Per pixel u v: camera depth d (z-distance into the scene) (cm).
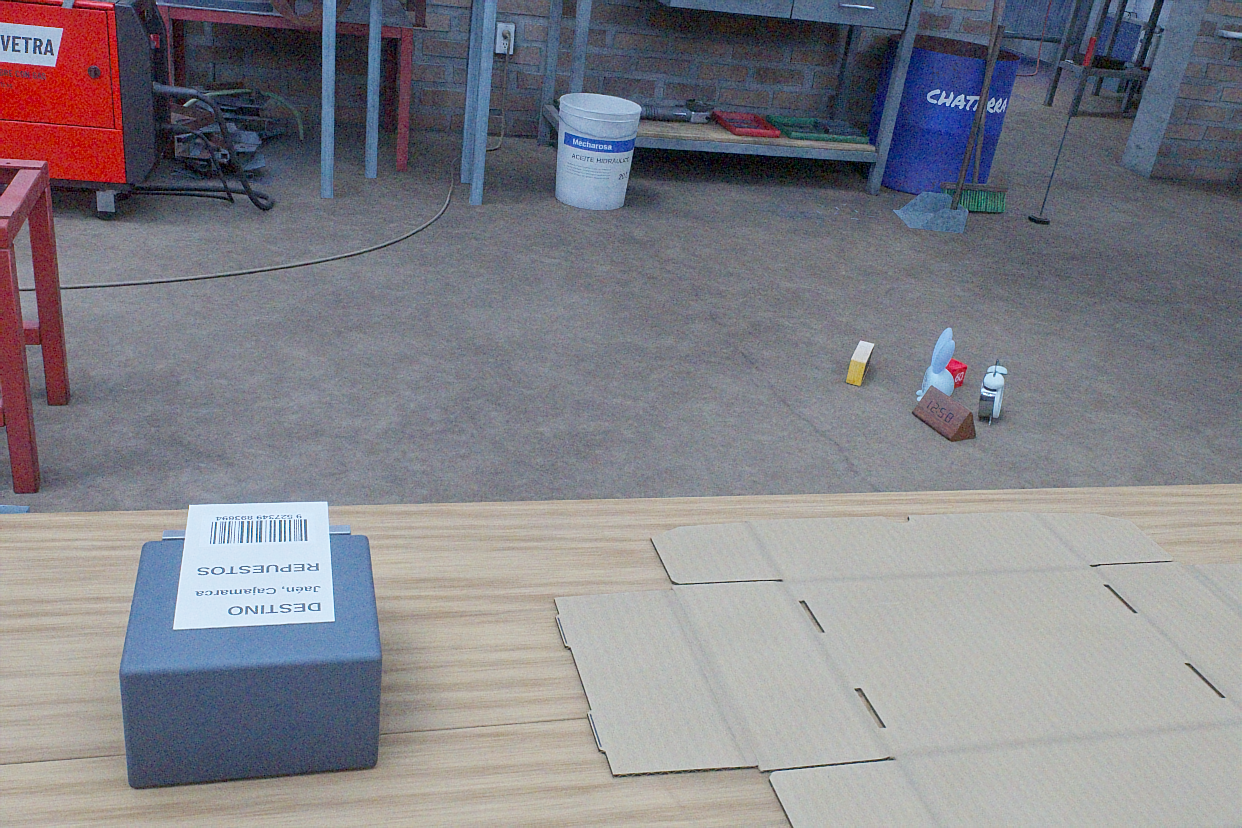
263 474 231.1
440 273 344.4
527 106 498.7
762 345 326.0
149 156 338.2
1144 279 433.2
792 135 479.2
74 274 308.7
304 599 59.2
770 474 258.3
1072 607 81.1
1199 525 95.2
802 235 427.5
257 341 286.0
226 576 60.0
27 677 62.3
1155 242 484.1
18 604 67.5
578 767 61.5
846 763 64.2
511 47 481.1
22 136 329.9
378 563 75.7
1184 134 589.6
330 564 62.1
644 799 60.1
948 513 91.6
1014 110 734.4
